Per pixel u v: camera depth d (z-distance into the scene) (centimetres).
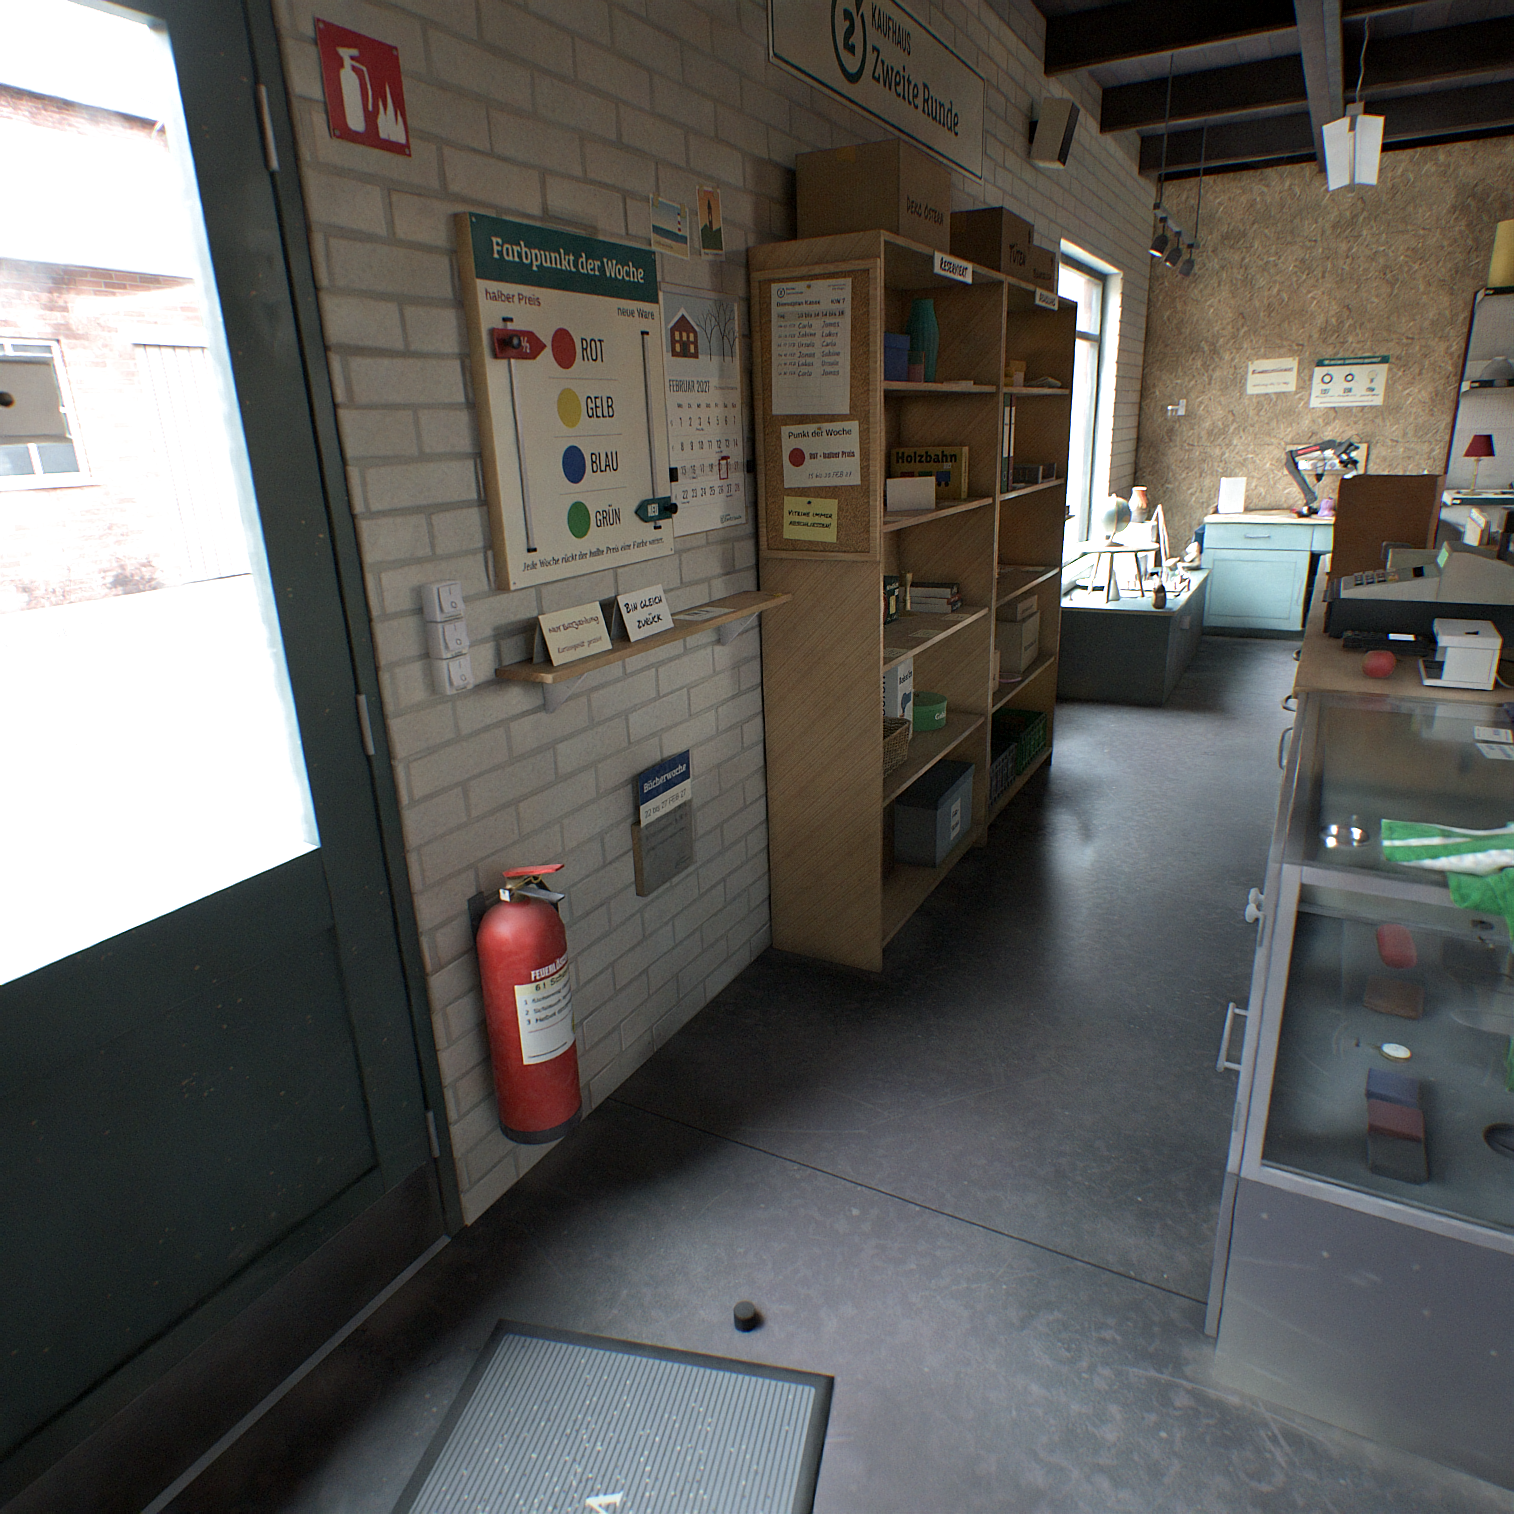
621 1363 170.4
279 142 140.6
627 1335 176.1
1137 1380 164.6
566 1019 190.5
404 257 159.9
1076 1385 164.1
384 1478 153.4
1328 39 403.5
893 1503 147.3
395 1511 148.2
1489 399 625.7
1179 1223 196.0
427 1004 185.4
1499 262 587.5
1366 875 131.4
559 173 187.9
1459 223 615.2
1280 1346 156.8
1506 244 583.0
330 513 155.2
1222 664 619.4
